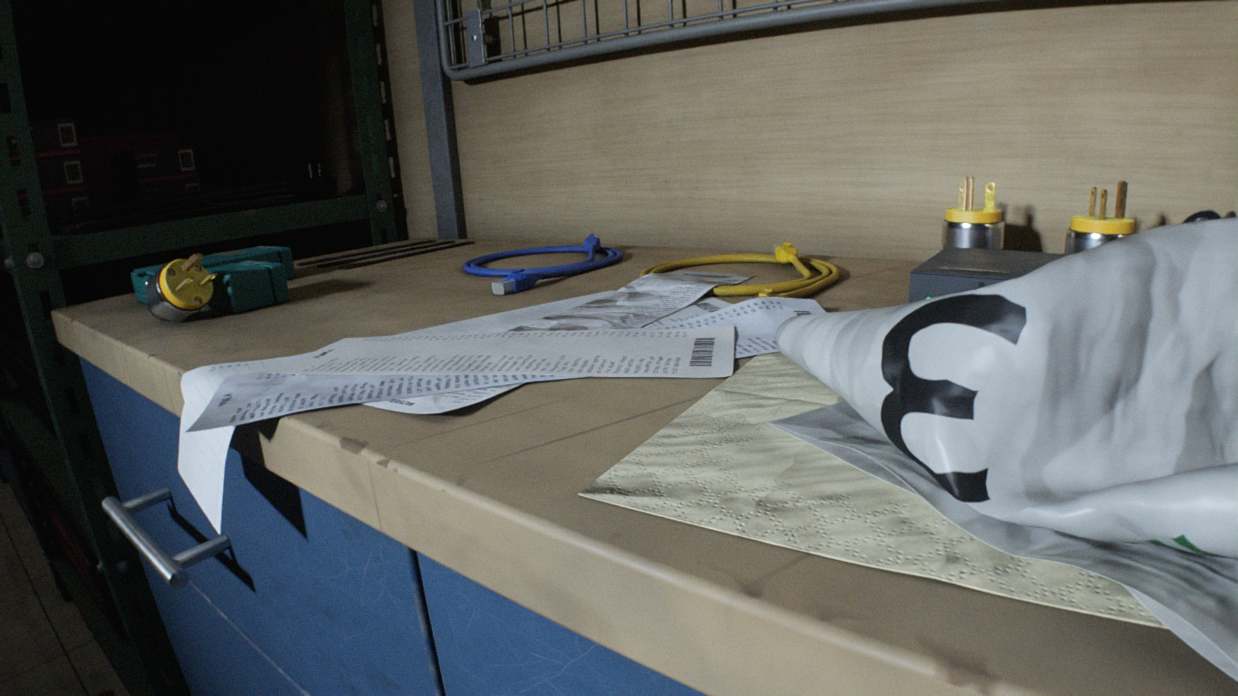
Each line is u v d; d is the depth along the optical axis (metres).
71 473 0.636
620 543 0.160
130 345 0.394
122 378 0.419
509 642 0.218
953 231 0.422
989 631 0.119
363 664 0.307
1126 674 0.103
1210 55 0.361
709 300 0.404
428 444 0.224
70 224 0.672
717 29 0.545
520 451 0.214
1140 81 0.392
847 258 0.524
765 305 0.344
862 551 0.148
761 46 0.551
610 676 0.189
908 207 0.514
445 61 0.755
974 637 0.118
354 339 0.365
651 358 0.297
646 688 0.181
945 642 0.118
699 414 0.233
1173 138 0.389
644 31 0.616
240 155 1.195
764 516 0.166
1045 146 0.441
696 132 0.612
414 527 0.212
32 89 1.260
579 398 0.258
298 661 0.373
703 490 0.181
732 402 0.241
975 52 0.452
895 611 0.128
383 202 0.877
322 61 0.953
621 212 0.689
